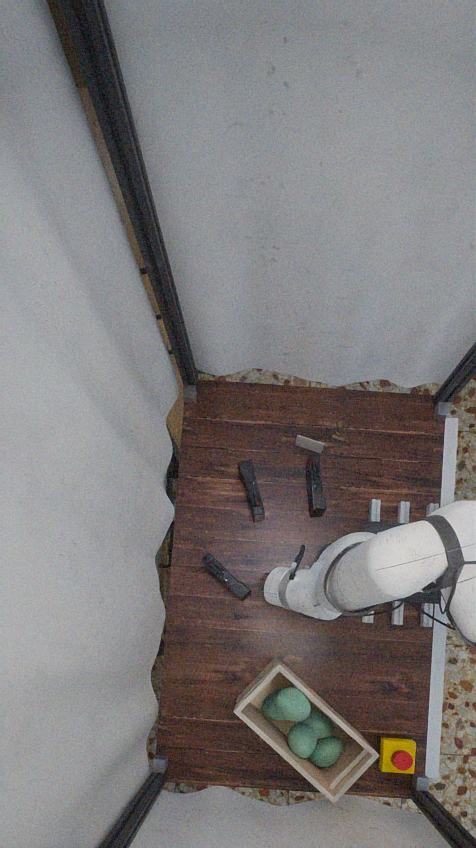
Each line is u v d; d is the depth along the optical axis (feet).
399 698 2.958
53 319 1.360
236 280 2.249
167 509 2.800
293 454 3.023
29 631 1.262
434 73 1.326
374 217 1.799
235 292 2.328
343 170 1.622
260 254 2.082
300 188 1.723
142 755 2.849
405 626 2.977
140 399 2.208
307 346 2.678
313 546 2.998
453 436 3.038
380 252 1.959
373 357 2.771
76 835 1.851
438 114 1.434
